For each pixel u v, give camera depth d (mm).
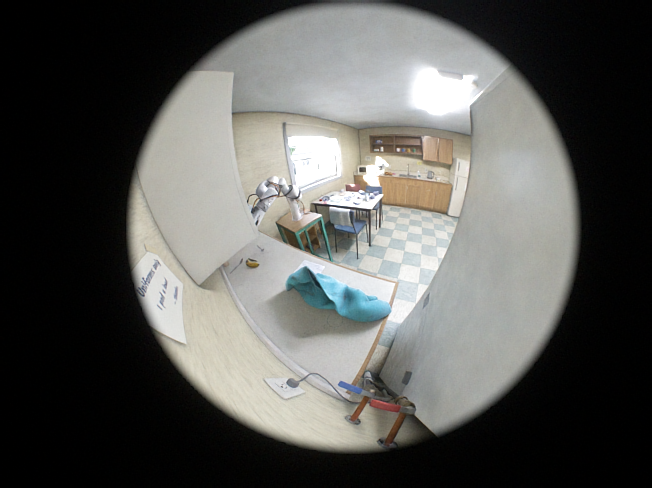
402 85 777
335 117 2041
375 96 1151
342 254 2124
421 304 584
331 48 261
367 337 390
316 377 230
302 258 831
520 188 72
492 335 61
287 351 313
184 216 135
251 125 924
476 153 207
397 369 356
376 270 1773
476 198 237
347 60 417
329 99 1179
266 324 407
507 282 83
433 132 2491
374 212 3423
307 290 509
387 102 1331
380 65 475
